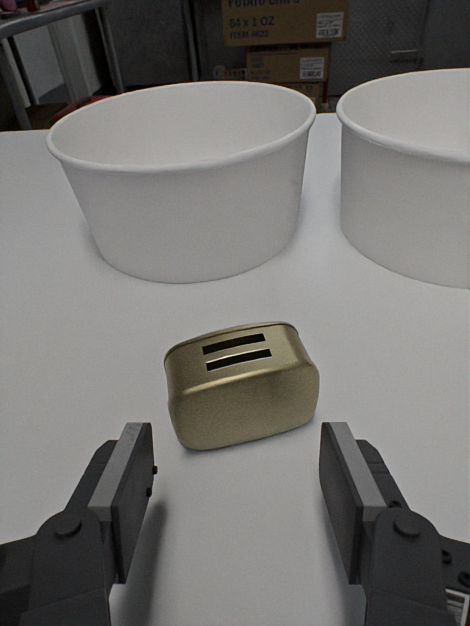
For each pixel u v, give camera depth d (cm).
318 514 14.5
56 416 18.5
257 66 182.9
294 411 15.7
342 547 10.1
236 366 14.6
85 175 21.8
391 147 20.0
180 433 15.2
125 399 18.9
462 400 17.6
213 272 24.8
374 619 6.0
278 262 26.2
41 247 29.9
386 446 16.2
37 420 18.4
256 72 184.6
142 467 11.4
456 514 14.2
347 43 323.2
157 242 23.2
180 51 344.4
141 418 18.1
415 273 23.6
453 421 16.9
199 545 14.0
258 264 26.0
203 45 331.5
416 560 7.5
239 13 165.1
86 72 353.7
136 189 20.9
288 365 14.5
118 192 21.4
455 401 17.6
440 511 14.3
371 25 314.1
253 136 32.5
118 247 24.8
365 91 28.0
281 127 30.0
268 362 14.5
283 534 14.1
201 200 21.3
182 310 23.4
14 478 16.4
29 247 30.0
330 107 330.2
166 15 328.8
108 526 9.0
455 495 14.6
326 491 11.9
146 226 22.5
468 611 7.6
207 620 12.4
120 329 22.6
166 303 24.0
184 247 23.3
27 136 50.2
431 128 31.3
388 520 8.4
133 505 10.4
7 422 18.5
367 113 29.1
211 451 16.7
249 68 184.1
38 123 238.0
